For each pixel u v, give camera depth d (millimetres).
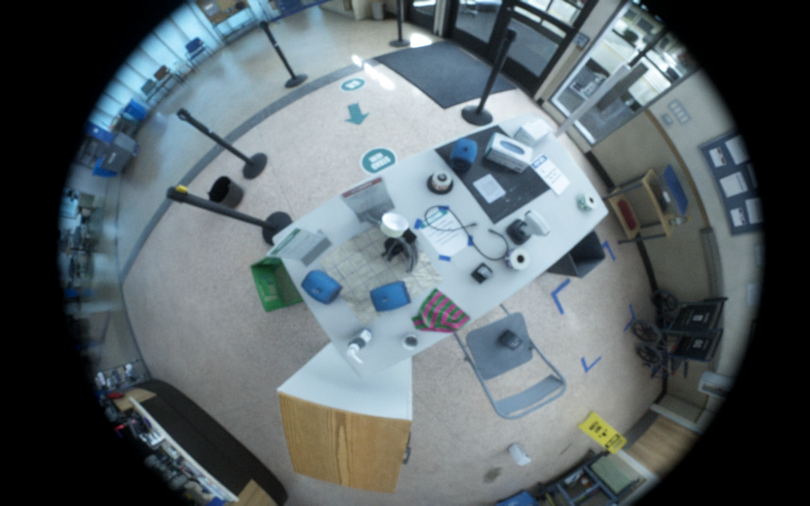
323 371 928
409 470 1241
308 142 1587
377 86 1668
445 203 758
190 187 1558
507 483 1175
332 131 1598
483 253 739
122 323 1313
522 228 681
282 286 1449
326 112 1628
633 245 1497
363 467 581
